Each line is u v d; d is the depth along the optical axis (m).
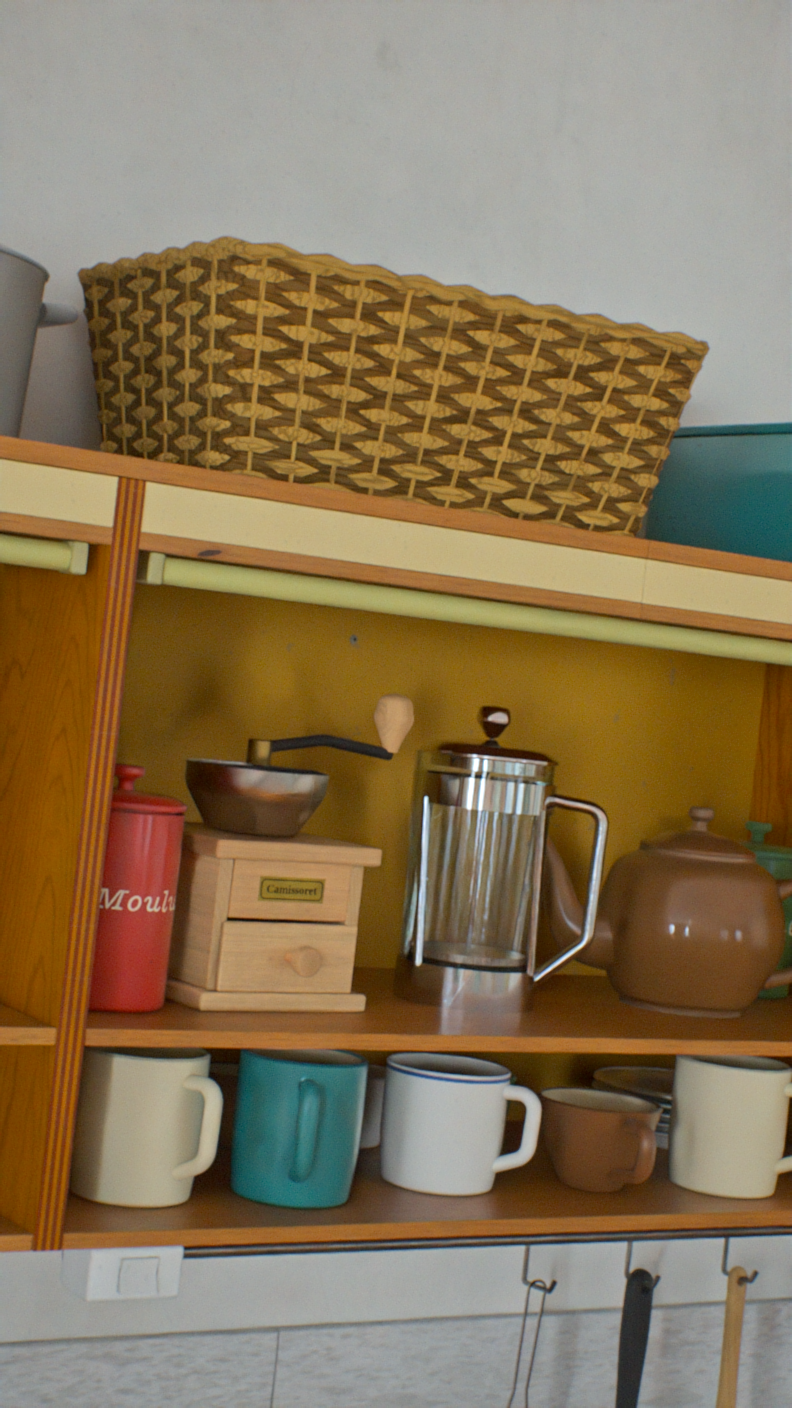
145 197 1.654
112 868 1.405
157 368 1.494
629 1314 1.850
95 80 1.629
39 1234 1.333
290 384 1.436
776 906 1.712
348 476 1.472
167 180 1.662
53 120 1.615
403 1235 1.464
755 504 1.723
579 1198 1.593
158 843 1.416
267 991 1.486
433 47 1.770
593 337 1.539
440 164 1.780
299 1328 1.769
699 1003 1.694
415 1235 1.469
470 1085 1.548
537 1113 1.561
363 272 1.439
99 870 1.338
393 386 1.470
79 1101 1.432
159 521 1.345
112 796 1.409
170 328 1.470
